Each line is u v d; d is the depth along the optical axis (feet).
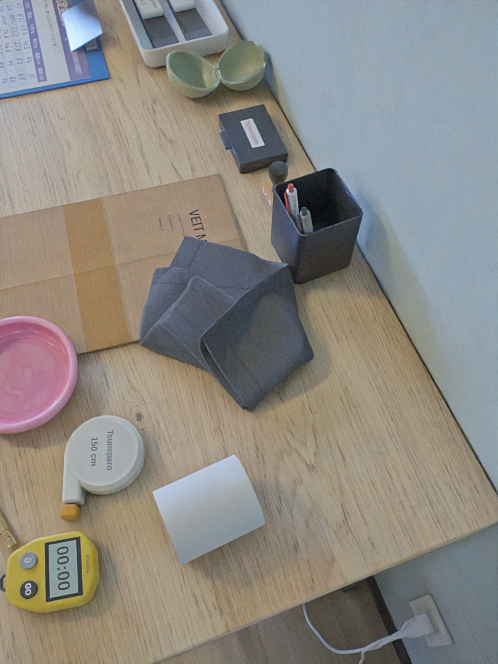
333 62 2.155
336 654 3.835
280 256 2.357
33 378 2.100
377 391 2.128
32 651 1.740
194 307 2.189
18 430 1.961
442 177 1.720
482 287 1.699
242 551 1.872
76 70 2.884
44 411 2.047
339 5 1.985
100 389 2.124
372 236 2.294
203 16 3.085
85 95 2.821
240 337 2.128
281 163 2.380
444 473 1.992
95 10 2.989
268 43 2.719
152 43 2.968
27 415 2.046
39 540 1.816
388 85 1.846
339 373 2.159
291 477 1.982
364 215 2.304
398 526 1.911
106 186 2.562
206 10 3.080
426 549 1.880
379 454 2.020
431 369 2.164
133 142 2.683
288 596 1.813
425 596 2.956
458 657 2.830
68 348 2.072
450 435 2.053
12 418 2.040
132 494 1.953
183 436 2.045
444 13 1.491
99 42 2.984
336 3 2.001
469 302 1.787
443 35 1.521
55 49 2.954
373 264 2.365
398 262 2.152
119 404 2.098
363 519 1.920
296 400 2.110
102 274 2.332
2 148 2.660
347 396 2.118
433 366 2.142
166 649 1.745
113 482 1.898
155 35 2.970
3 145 2.669
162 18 3.032
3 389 2.082
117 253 2.379
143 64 2.925
